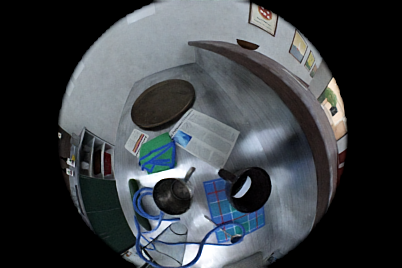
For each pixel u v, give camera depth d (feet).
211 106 1.071
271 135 0.649
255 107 0.749
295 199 0.325
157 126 0.966
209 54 1.055
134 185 0.595
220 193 0.653
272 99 0.508
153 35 0.756
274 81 0.313
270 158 0.717
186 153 0.827
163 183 0.515
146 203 0.597
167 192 0.574
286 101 0.296
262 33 0.802
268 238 0.294
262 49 1.507
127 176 0.704
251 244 0.314
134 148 0.848
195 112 1.028
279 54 1.487
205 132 0.912
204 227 0.512
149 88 1.281
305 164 0.296
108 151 3.414
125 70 1.224
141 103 1.168
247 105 0.861
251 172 0.603
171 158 0.770
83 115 0.981
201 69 1.612
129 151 0.834
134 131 0.945
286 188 0.479
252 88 0.674
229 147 0.840
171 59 1.633
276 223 0.395
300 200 0.259
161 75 1.601
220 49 0.576
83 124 1.180
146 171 0.745
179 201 0.576
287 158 0.490
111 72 0.955
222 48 0.541
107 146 3.179
